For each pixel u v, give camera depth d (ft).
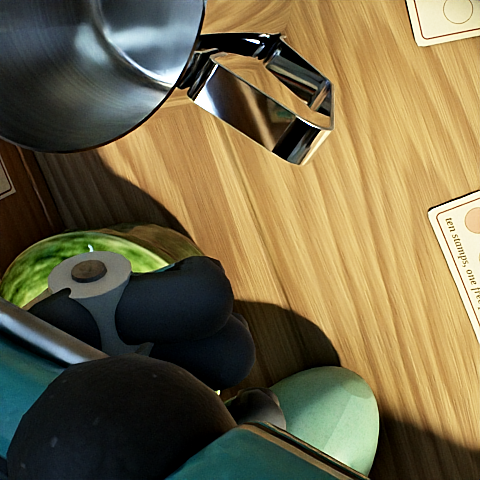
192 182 0.898
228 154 0.870
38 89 0.675
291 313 0.925
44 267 0.711
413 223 0.832
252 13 0.608
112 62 0.842
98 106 0.716
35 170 0.944
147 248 0.708
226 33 0.552
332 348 0.927
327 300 0.903
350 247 0.867
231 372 0.255
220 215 0.903
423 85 0.769
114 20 0.844
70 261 0.240
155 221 0.935
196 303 0.227
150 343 0.255
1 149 0.884
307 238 0.880
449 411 0.910
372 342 0.906
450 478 0.949
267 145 0.543
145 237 0.800
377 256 0.861
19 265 0.729
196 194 0.903
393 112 0.791
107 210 0.951
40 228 0.924
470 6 0.719
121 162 0.918
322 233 0.871
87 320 0.220
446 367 0.888
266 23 0.675
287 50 0.742
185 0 0.809
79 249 0.703
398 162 0.810
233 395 1.003
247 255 0.913
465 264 0.827
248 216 0.892
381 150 0.811
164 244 0.804
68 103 0.690
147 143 0.896
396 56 0.766
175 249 0.809
